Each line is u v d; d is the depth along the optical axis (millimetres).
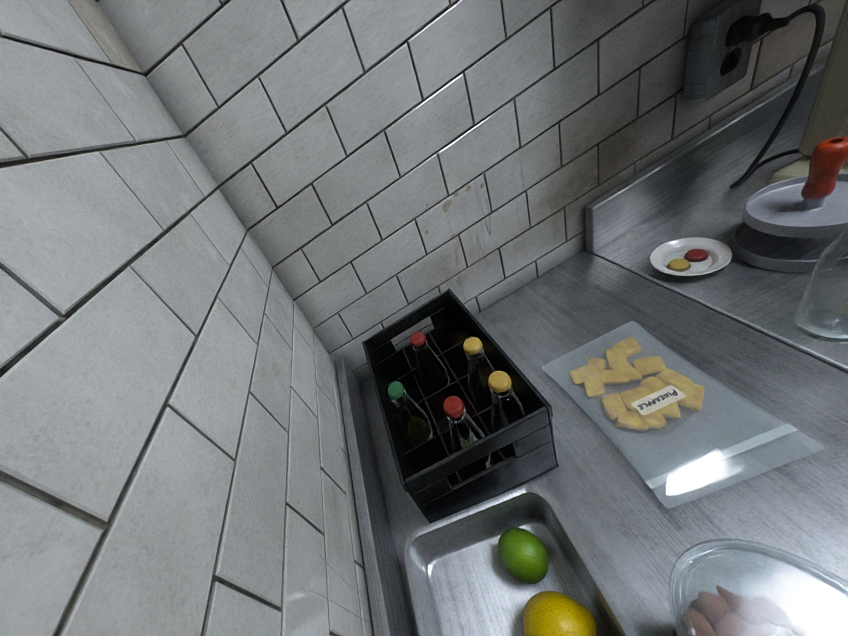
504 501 387
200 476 215
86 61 306
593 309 570
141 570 156
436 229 603
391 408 586
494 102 510
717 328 447
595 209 609
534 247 658
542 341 581
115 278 222
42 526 128
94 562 141
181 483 199
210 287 340
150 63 420
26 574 118
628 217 630
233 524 225
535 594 336
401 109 493
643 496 371
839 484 304
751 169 518
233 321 355
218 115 459
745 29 455
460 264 650
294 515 301
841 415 333
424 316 632
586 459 424
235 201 521
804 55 551
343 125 492
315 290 627
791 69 561
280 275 599
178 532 183
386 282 644
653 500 364
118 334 203
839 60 434
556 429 469
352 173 529
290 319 552
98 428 166
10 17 236
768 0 499
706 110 572
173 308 267
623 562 344
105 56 344
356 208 562
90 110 278
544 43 480
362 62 456
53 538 130
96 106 289
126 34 402
